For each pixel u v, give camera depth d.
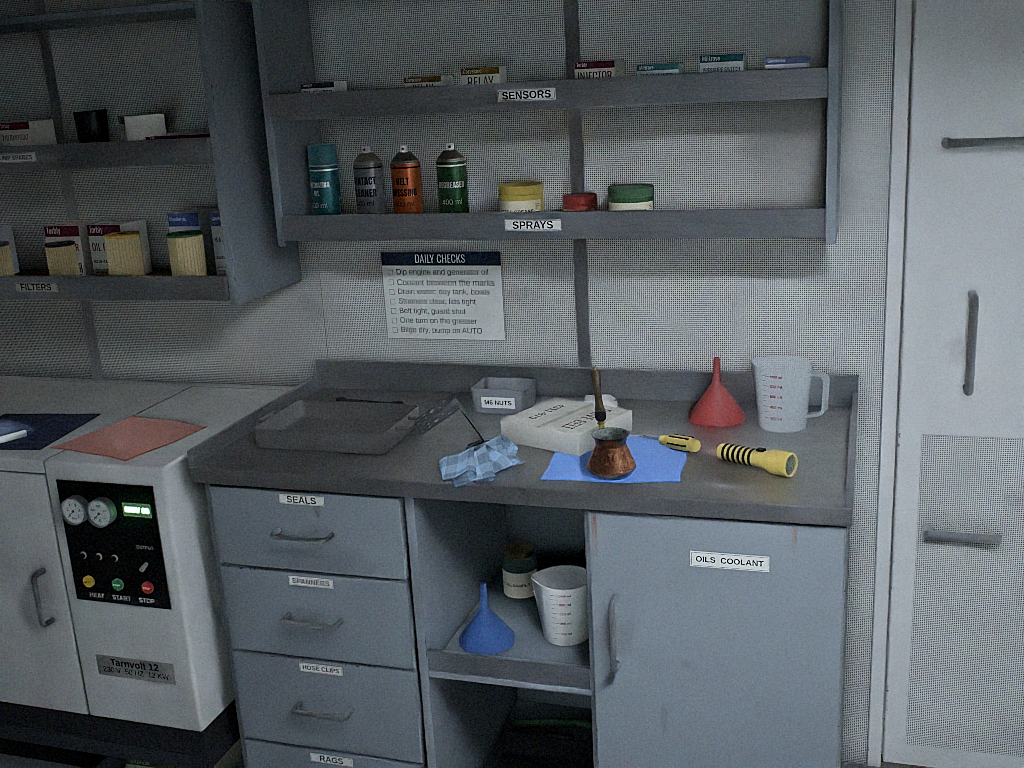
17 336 3.056
